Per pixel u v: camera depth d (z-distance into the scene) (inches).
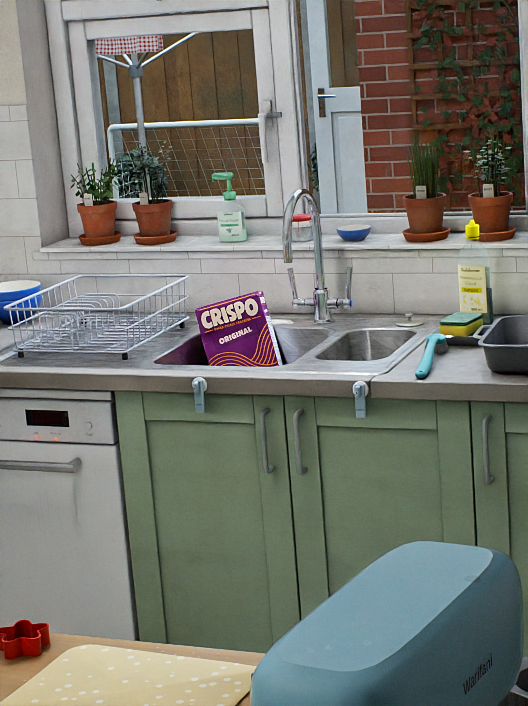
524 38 143.47
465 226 149.86
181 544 137.18
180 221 161.11
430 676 44.83
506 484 124.25
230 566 135.87
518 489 124.27
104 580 141.27
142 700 72.97
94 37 160.22
